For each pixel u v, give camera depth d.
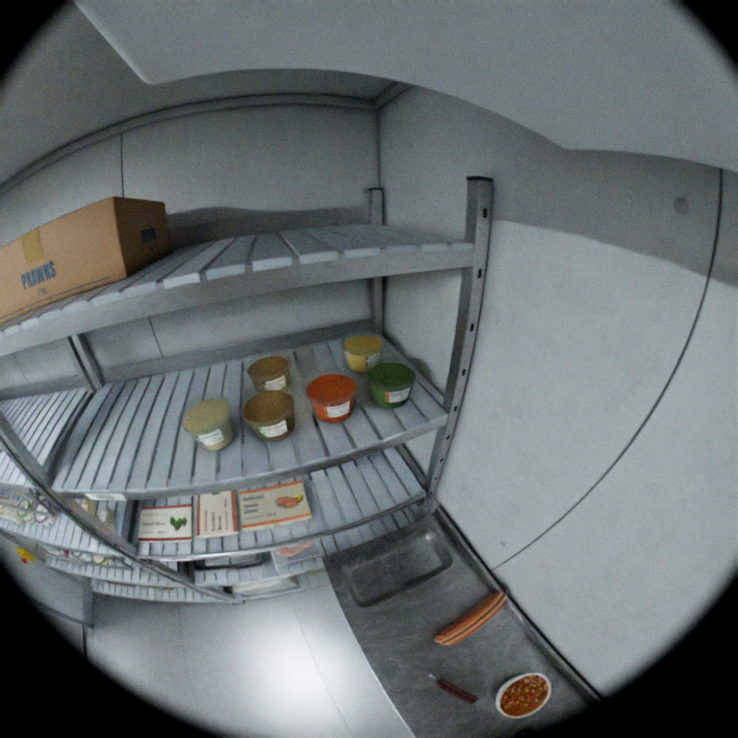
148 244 0.333
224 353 0.701
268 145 0.547
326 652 0.542
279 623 0.664
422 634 0.325
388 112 0.568
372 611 0.399
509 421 0.410
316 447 0.448
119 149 0.362
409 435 0.500
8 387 0.294
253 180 0.571
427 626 0.346
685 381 0.134
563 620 0.199
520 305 0.361
